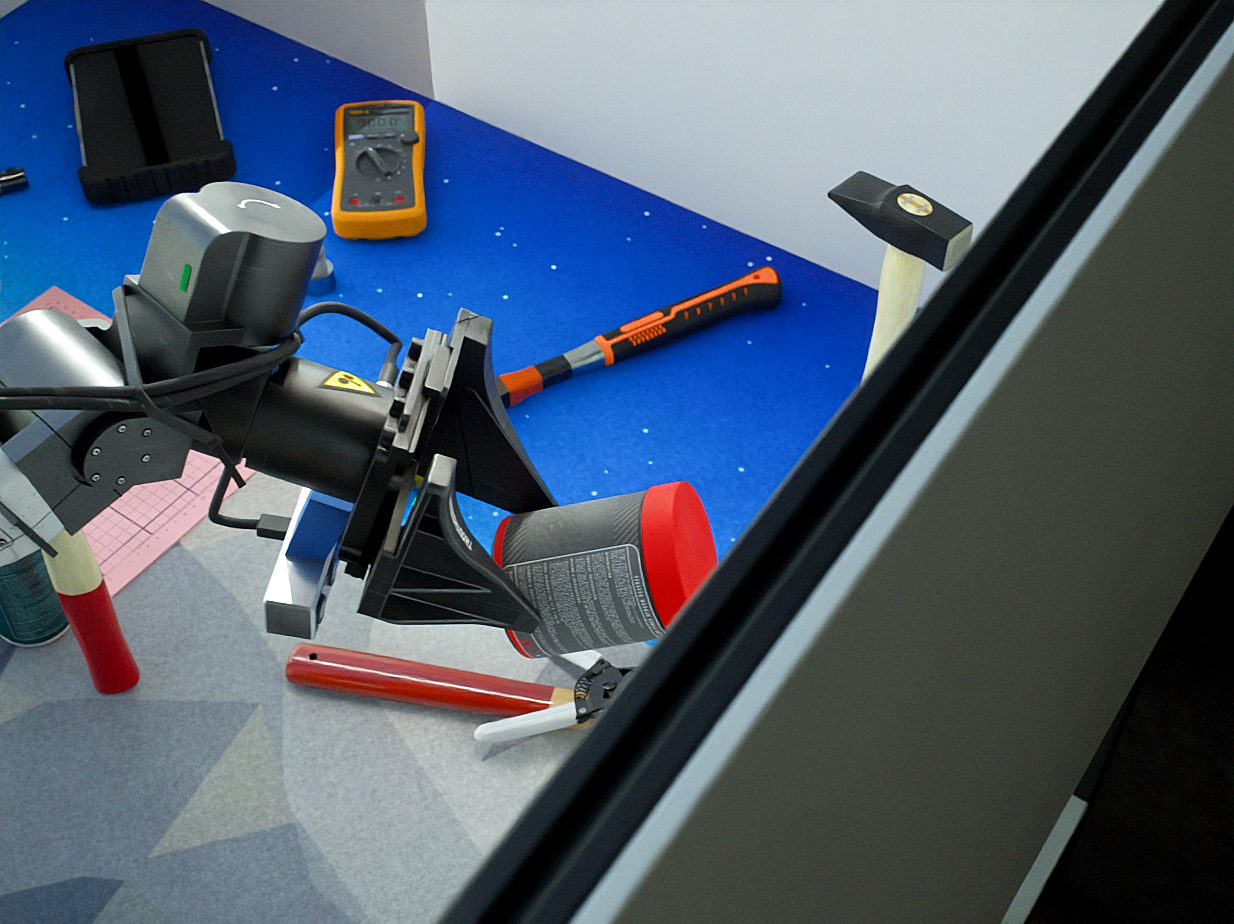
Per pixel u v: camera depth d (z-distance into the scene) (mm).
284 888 1151
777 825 376
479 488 868
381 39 1709
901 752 479
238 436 771
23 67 1758
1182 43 469
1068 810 1746
